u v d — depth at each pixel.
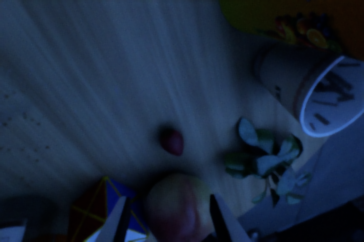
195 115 0.232
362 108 0.179
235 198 0.346
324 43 0.112
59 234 0.266
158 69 0.192
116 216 0.093
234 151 0.283
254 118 0.262
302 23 0.114
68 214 0.253
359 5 0.085
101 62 0.174
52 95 0.176
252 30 0.167
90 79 0.179
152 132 0.227
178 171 0.271
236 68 0.216
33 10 0.144
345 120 0.184
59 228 0.261
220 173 0.300
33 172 0.209
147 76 0.192
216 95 0.226
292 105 0.169
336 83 0.195
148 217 0.227
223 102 0.234
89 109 0.192
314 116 0.196
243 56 0.211
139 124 0.217
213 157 0.277
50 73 0.167
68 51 0.163
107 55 0.173
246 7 0.149
